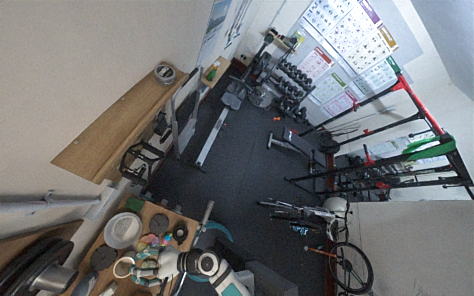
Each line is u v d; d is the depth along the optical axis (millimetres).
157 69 430
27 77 163
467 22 877
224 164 2062
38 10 140
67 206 343
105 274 581
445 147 892
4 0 115
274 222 2073
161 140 864
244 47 2634
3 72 140
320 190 2870
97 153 304
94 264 565
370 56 1988
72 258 548
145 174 1168
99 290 550
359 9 1621
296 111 3004
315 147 3368
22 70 155
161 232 745
